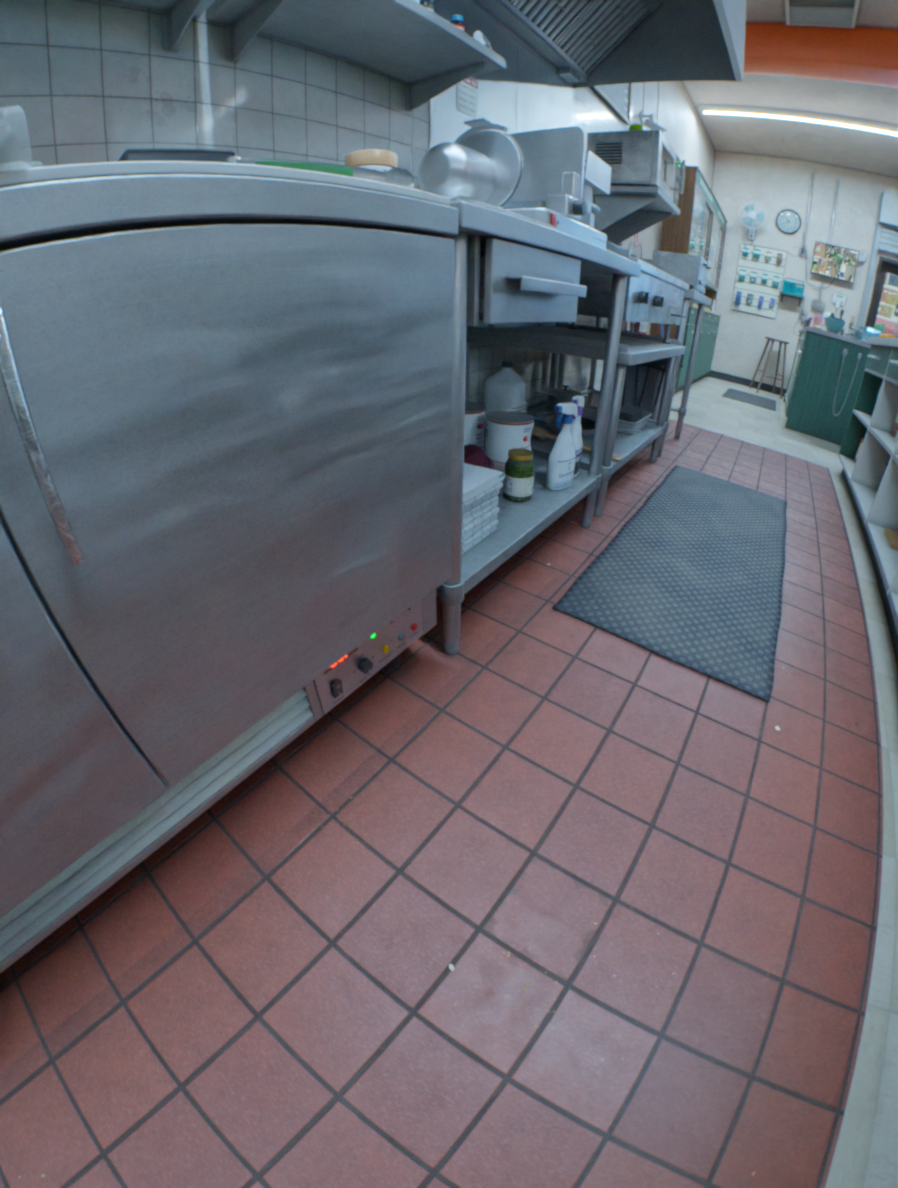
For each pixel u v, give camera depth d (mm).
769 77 1965
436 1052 430
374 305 474
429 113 1076
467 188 915
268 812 725
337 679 750
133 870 597
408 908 604
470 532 1046
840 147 2636
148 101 538
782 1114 298
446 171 872
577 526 1608
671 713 918
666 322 1677
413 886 634
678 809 731
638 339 1900
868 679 961
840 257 3581
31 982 397
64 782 352
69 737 349
